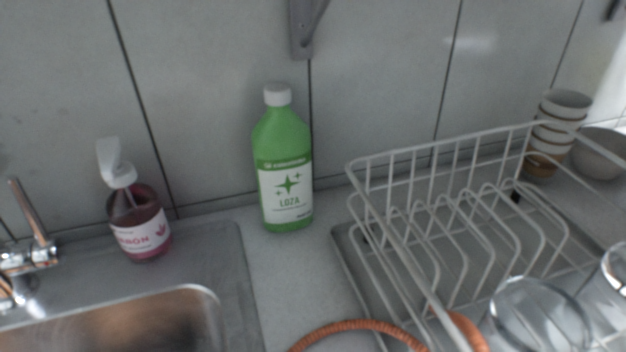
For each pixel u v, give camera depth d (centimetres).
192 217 55.5
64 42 38.3
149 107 44.7
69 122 43.0
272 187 47.6
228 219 55.0
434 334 38.0
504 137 65.6
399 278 43.3
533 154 57.5
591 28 57.2
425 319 39.3
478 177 61.7
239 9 41.4
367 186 46.9
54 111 41.8
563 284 45.2
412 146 45.7
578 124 52.7
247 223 54.4
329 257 49.4
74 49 38.9
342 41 46.9
